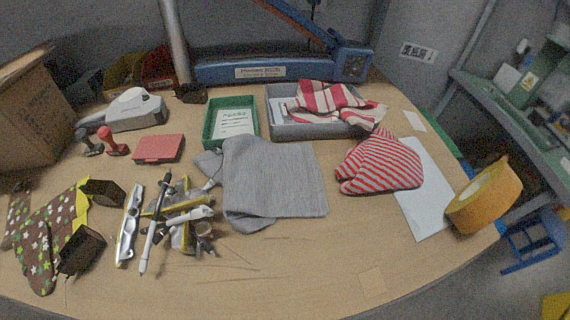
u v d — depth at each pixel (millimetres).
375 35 512
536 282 630
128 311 152
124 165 281
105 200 214
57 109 269
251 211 228
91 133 328
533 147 347
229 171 249
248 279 197
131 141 317
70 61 398
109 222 217
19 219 177
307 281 198
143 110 318
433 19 484
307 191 268
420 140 362
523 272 702
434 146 354
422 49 590
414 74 692
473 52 583
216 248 216
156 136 306
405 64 651
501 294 651
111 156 291
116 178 264
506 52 556
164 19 286
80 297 144
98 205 230
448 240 225
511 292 641
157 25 426
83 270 167
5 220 168
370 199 269
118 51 445
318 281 199
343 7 471
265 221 238
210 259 207
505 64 561
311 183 276
